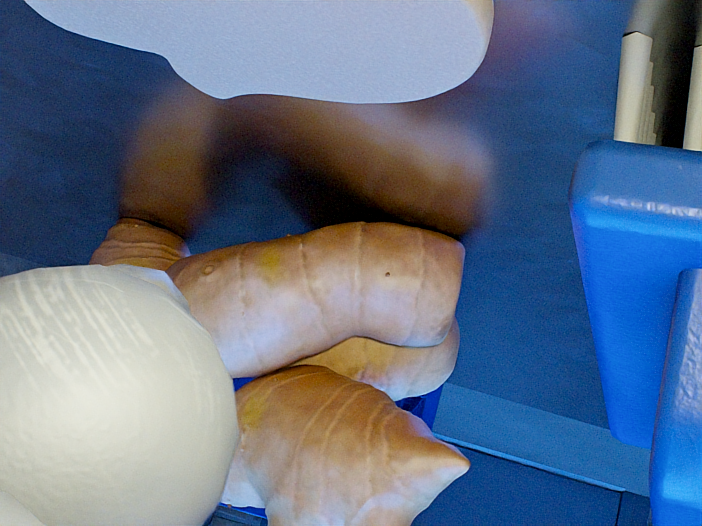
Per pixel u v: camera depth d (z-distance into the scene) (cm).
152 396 5.8
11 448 5.6
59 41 29.1
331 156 31.0
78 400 5.6
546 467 385.5
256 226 37.0
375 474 30.2
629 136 21.7
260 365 33.0
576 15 22.5
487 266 35.0
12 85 32.1
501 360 42.7
